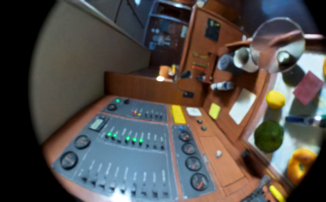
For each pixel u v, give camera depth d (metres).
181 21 2.496
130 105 0.461
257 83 0.267
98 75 0.405
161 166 0.192
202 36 0.513
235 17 1.209
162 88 0.574
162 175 0.166
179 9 2.974
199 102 0.662
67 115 0.182
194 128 0.409
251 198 0.068
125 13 1.027
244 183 0.139
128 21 1.243
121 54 0.668
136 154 0.206
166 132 0.340
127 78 0.508
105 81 0.479
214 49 0.555
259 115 0.238
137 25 1.726
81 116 0.237
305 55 0.086
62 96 0.160
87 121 0.234
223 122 0.423
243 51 0.282
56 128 0.115
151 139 0.283
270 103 0.174
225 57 0.343
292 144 0.097
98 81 0.414
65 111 0.173
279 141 0.108
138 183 0.127
